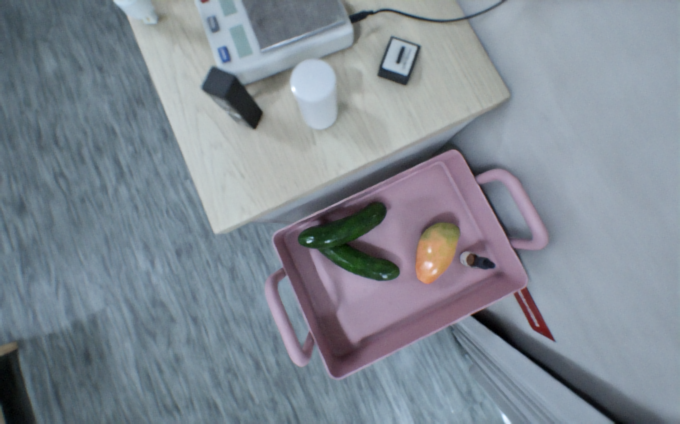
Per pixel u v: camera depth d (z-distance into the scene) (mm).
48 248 1162
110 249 1158
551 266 399
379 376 1079
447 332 1095
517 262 416
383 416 1060
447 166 497
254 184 316
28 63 1272
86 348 1109
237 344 1102
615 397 393
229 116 327
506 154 384
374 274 438
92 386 1090
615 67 217
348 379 1079
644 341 304
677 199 216
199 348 1102
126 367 1097
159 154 1207
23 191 1196
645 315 289
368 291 479
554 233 363
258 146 322
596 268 322
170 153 1207
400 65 314
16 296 1139
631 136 227
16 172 1207
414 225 492
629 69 209
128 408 1078
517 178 384
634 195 246
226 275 1137
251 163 320
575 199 308
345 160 318
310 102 251
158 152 1208
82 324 1121
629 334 319
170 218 1171
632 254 272
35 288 1142
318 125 307
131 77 1256
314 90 246
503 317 648
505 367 626
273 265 1139
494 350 608
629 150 233
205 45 339
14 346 1102
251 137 324
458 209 495
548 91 280
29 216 1181
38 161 1212
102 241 1163
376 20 340
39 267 1153
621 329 327
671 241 234
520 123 335
